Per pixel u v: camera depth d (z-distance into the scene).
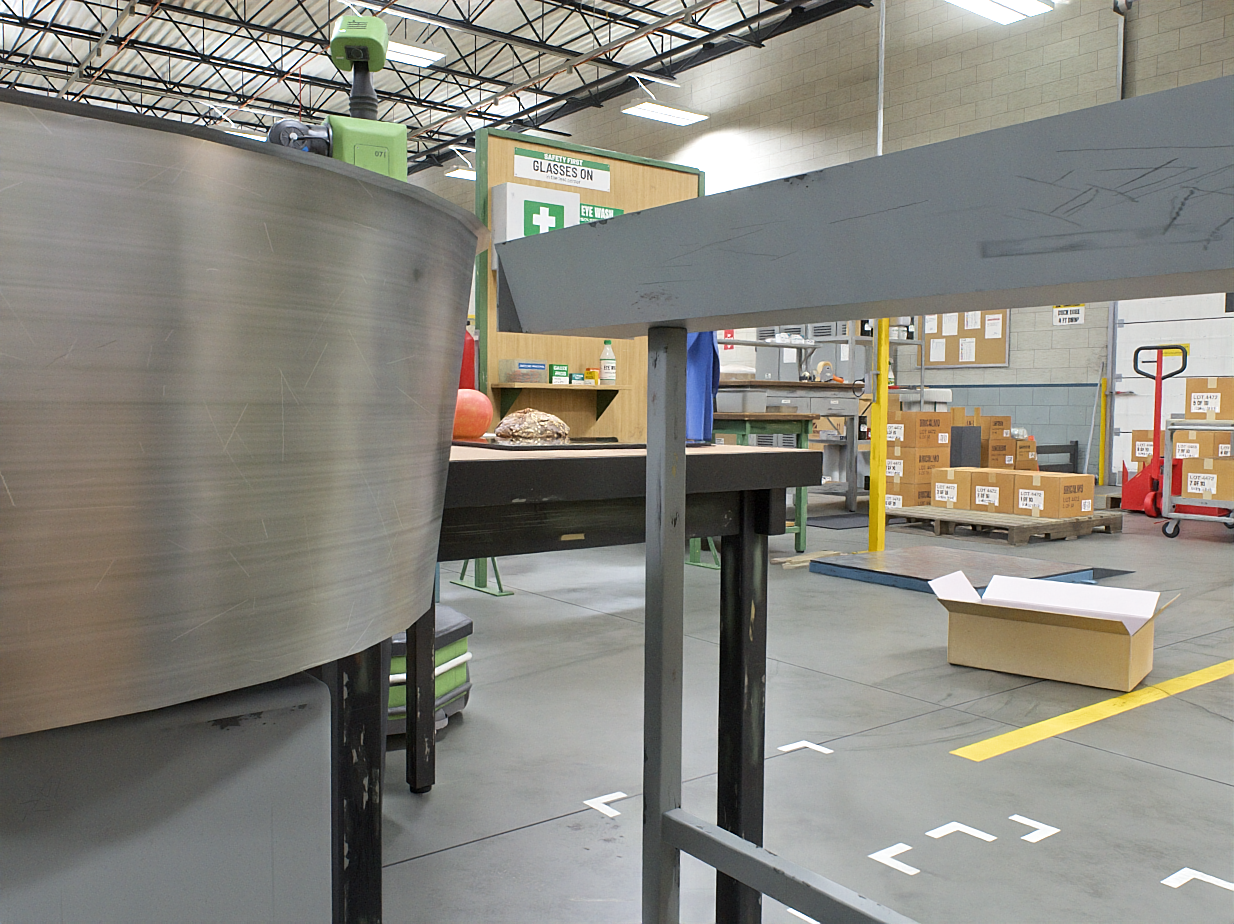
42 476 0.269
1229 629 3.680
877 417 5.413
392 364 0.363
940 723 2.550
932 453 7.279
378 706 1.006
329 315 0.329
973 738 2.437
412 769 2.058
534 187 4.269
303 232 0.314
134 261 0.275
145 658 0.295
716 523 1.279
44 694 0.278
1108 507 7.988
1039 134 0.526
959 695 2.801
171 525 0.294
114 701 0.291
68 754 0.364
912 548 5.288
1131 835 1.890
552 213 4.328
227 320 0.298
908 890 1.666
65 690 0.281
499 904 1.607
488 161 4.274
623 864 1.751
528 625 3.636
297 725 0.414
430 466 0.411
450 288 0.403
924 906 1.613
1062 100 10.990
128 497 0.284
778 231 0.683
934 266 0.602
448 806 1.995
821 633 3.552
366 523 0.362
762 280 0.710
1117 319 10.503
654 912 0.898
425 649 2.048
